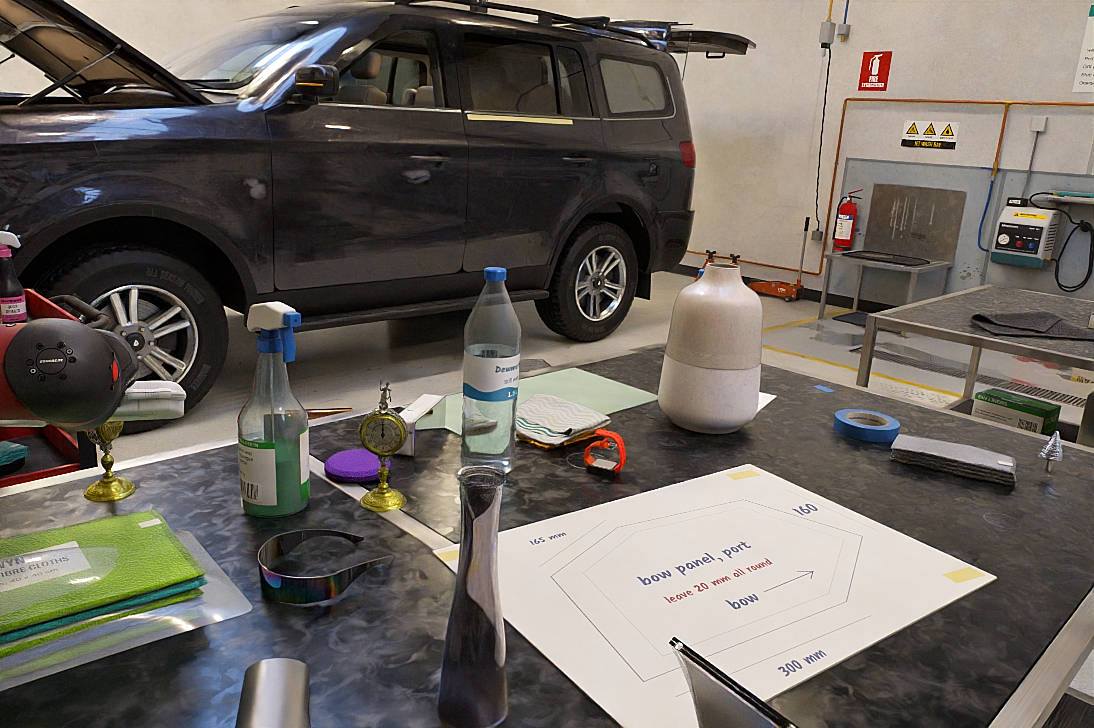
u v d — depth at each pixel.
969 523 1.226
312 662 0.826
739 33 7.447
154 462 1.263
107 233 3.512
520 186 4.611
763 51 7.307
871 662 0.881
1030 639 0.941
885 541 1.147
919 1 6.328
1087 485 1.397
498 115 4.464
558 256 4.958
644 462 1.379
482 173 4.399
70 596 0.811
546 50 4.799
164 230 3.674
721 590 0.998
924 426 1.644
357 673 0.814
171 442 3.417
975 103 6.157
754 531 1.153
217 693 0.774
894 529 1.192
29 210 2.987
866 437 1.542
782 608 0.967
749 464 1.390
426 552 1.049
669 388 1.531
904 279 6.724
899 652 0.902
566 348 5.253
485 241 4.523
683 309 1.495
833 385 1.886
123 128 3.147
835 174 6.973
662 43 5.744
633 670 0.839
